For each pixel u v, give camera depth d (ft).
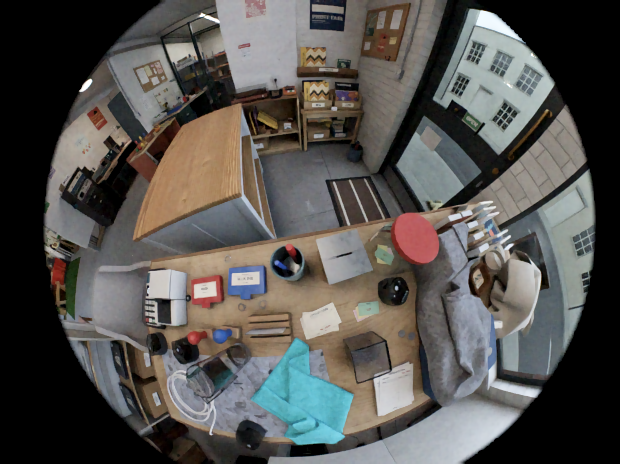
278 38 2.604
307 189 5.292
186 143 2.116
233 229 2.168
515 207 1.112
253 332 0.784
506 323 0.633
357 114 5.043
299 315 0.988
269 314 0.959
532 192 0.765
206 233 1.924
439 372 0.529
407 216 0.815
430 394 0.531
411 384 0.673
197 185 1.547
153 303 0.794
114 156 3.871
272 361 0.811
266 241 1.248
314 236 1.286
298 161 6.029
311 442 0.429
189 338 0.643
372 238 1.078
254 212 2.085
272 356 0.830
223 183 1.553
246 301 1.010
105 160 3.368
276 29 2.257
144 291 3.102
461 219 1.081
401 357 0.822
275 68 3.694
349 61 3.680
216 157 1.806
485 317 0.645
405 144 4.032
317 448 1.273
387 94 3.340
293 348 0.865
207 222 1.746
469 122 1.763
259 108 5.081
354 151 5.625
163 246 1.655
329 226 4.616
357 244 0.934
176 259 1.110
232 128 2.235
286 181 5.456
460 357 0.508
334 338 0.915
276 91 4.403
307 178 5.555
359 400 0.663
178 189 1.524
